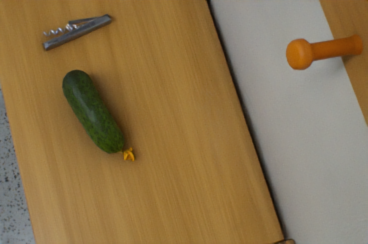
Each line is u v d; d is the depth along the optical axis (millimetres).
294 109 667
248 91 826
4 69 801
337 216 622
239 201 796
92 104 748
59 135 785
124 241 757
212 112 829
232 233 782
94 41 834
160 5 868
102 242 752
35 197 756
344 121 548
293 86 653
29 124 783
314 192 671
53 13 837
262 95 769
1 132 1565
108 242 753
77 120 795
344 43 443
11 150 1555
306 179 686
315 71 585
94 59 826
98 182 774
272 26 671
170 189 787
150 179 786
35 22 829
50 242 742
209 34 866
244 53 800
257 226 790
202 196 791
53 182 765
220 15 869
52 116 791
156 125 811
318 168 641
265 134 798
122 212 767
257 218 793
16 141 774
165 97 825
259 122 811
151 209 774
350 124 538
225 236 779
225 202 793
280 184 787
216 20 898
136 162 790
